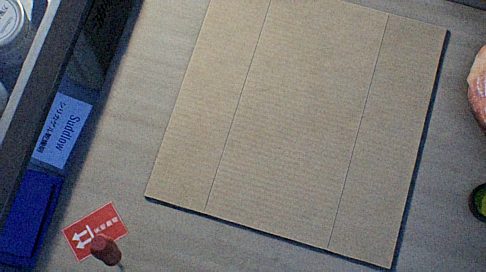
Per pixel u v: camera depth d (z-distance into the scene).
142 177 1.224
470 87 1.229
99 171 1.228
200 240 1.192
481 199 1.193
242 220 1.196
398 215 1.197
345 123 1.245
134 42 1.298
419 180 1.219
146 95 1.268
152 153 1.236
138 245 1.190
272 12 1.308
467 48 1.290
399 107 1.253
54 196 1.767
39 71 1.150
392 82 1.266
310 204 1.204
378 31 1.295
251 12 1.308
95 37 1.656
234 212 1.200
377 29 1.297
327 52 1.284
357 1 1.319
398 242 1.189
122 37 1.301
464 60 1.283
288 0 1.315
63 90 1.939
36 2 1.267
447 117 1.252
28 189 1.768
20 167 1.182
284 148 1.232
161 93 1.269
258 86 1.266
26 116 1.148
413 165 1.222
